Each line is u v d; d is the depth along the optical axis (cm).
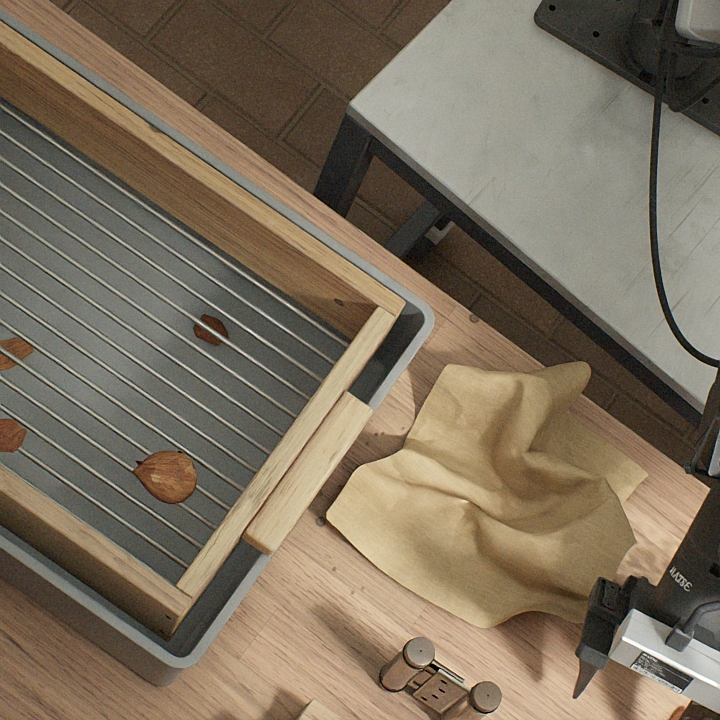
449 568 142.8
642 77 157.2
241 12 259.4
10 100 141.6
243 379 135.9
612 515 139.4
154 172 137.5
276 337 146.4
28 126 139.4
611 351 153.3
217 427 143.1
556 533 139.5
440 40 156.0
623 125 156.5
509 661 141.7
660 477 148.9
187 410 143.1
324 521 142.6
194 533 140.1
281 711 137.3
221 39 257.5
